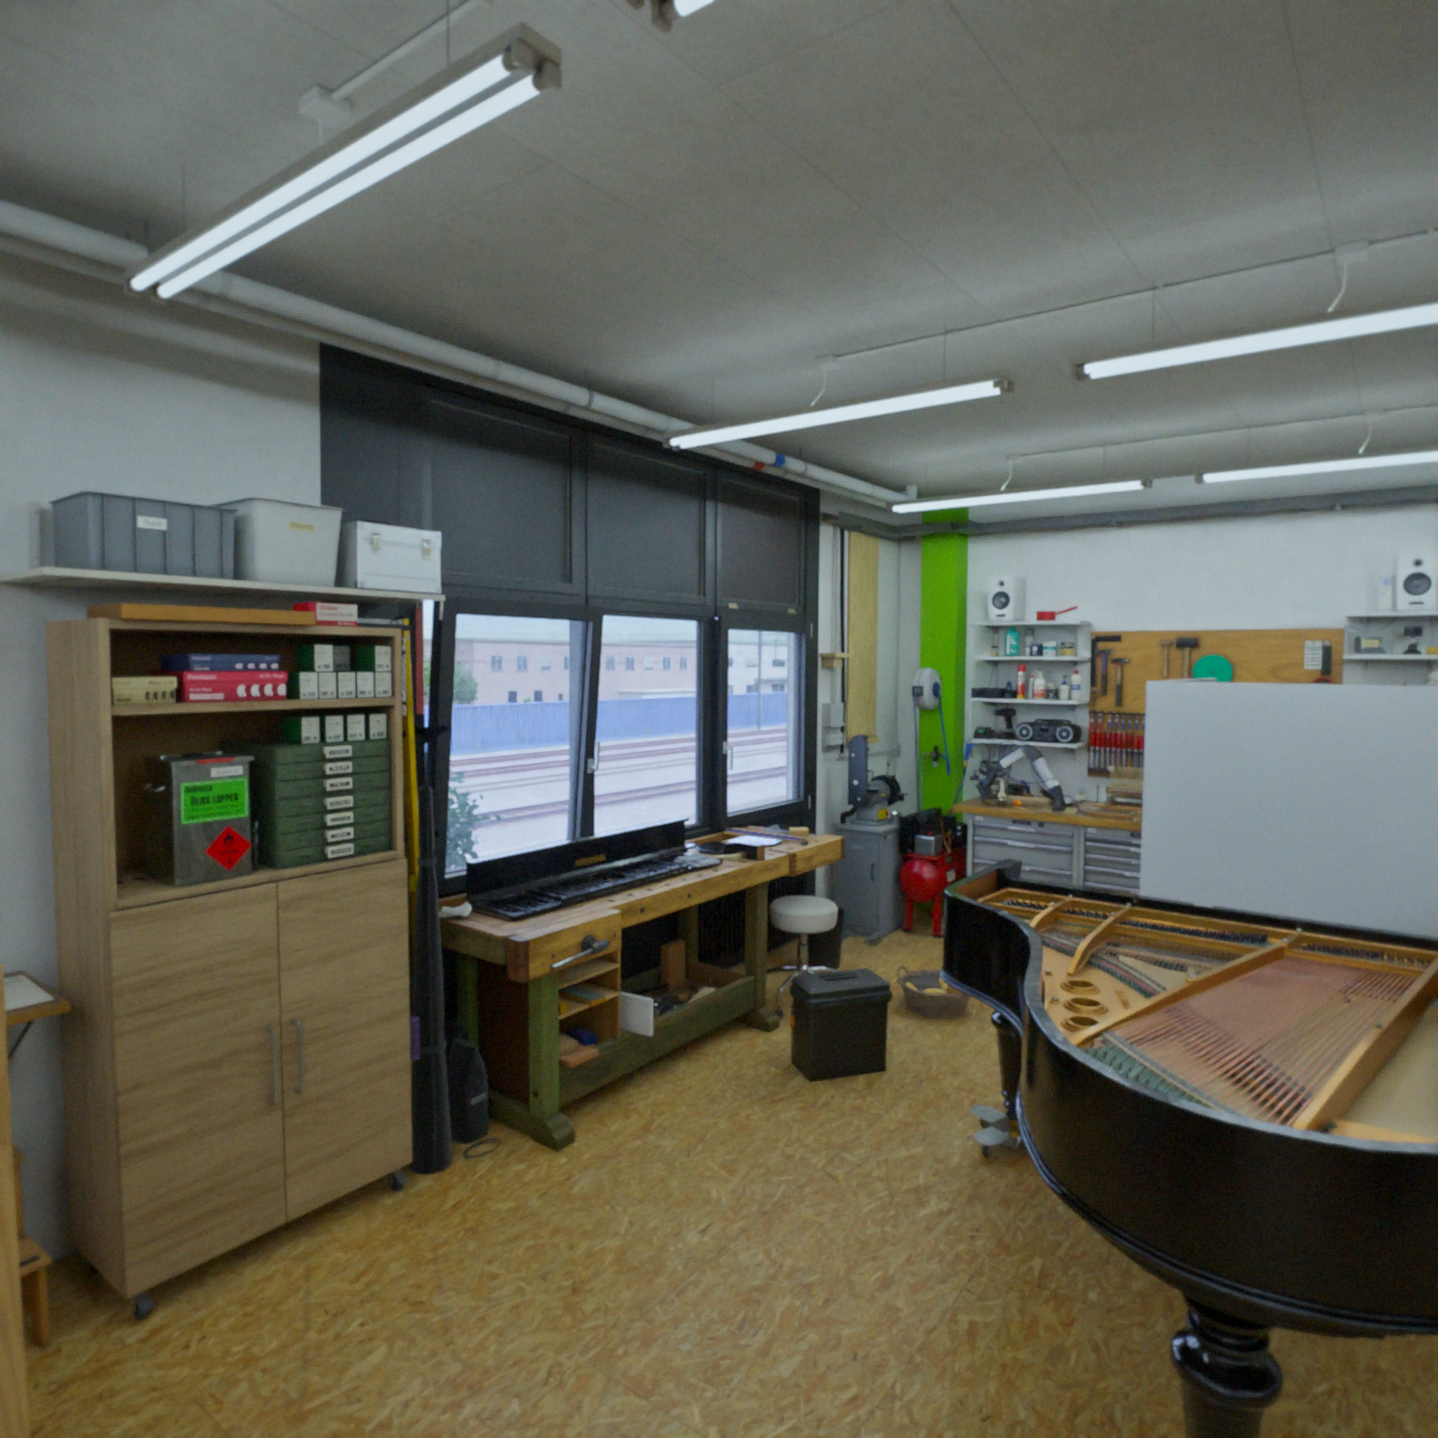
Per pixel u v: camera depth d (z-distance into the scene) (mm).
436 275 2906
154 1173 2516
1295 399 4174
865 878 6189
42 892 2717
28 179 2298
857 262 2798
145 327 2883
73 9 1686
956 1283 2715
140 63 1848
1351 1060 1956
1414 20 1690
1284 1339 2472
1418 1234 1475
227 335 3085
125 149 2167
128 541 2570
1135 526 6108
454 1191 3179
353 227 2578
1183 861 3424
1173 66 1847
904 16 1715
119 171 2266
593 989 3844
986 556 6729
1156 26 1729
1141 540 6089
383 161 1769
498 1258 2819
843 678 6466
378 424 3551
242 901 2691
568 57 1842
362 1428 2172
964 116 2035
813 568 6135
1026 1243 2905
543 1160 3387
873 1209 3091
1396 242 2564
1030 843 5871
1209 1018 2302
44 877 2720
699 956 5092
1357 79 1871
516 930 3346
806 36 1775
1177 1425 2189
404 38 1782
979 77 1895
